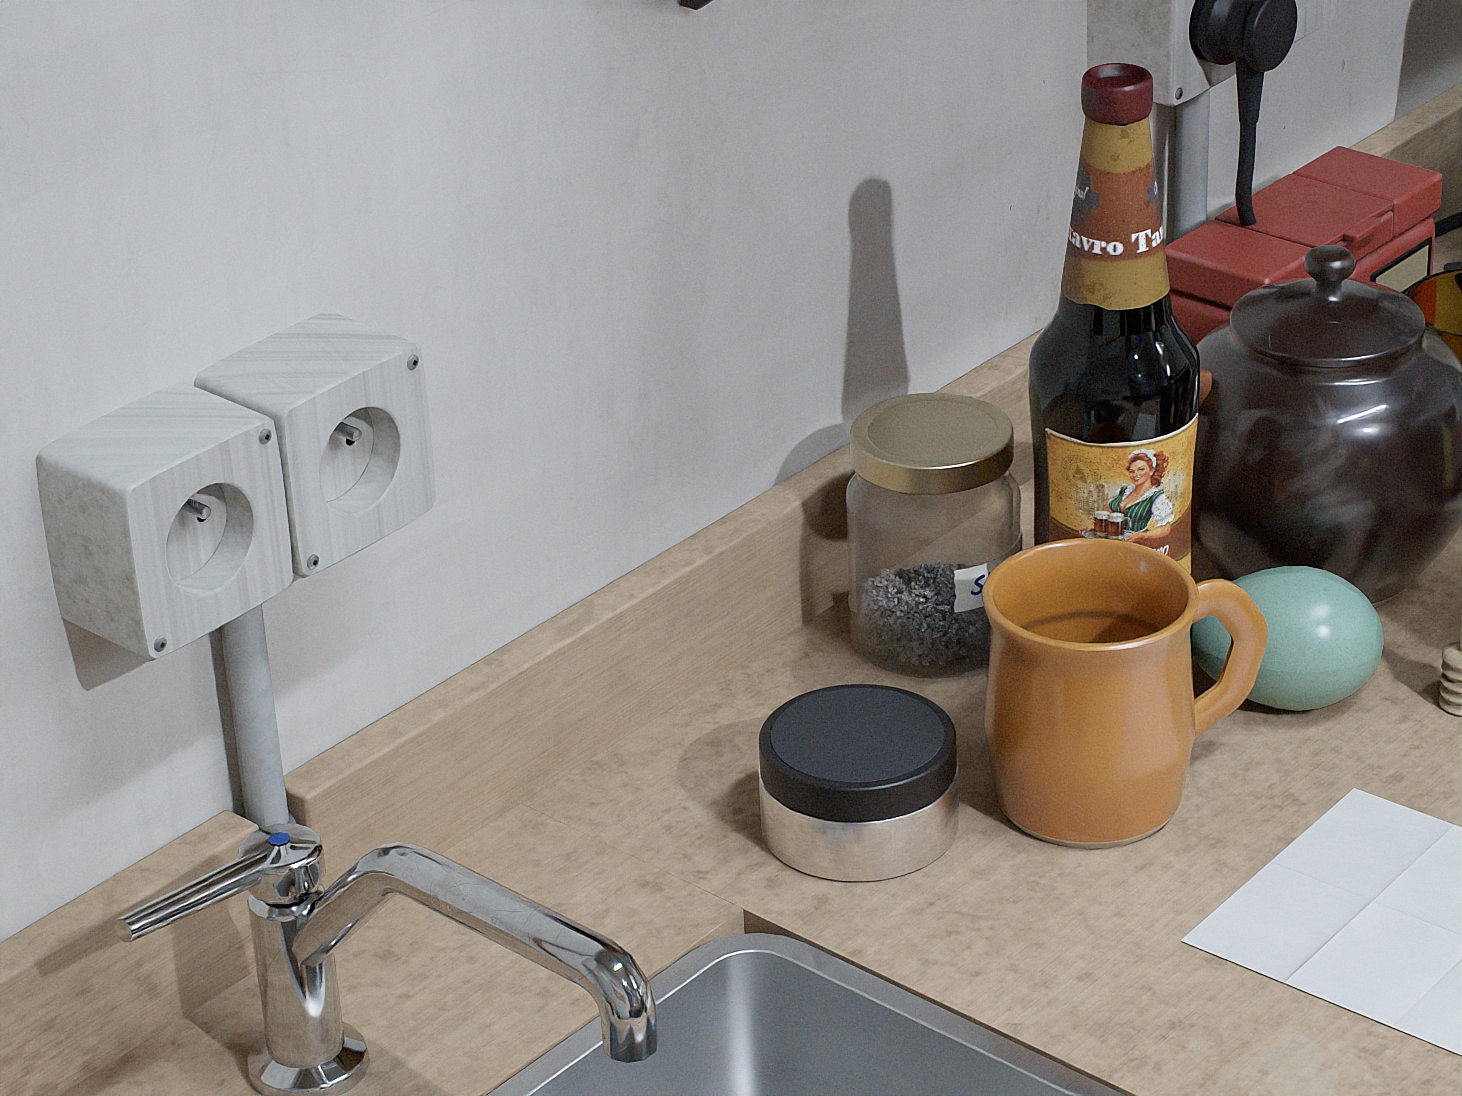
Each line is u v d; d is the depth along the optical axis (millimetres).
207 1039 1272
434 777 1353
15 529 1179
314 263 1249
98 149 1157
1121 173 1320
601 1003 1100
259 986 1231
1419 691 1442
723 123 1401
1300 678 1402
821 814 1328
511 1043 1262
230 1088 1246
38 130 1135
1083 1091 1225
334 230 1252
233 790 1300
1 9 1109
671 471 1443
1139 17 1554
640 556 1445
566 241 1350
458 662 1376
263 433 1188
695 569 1441
